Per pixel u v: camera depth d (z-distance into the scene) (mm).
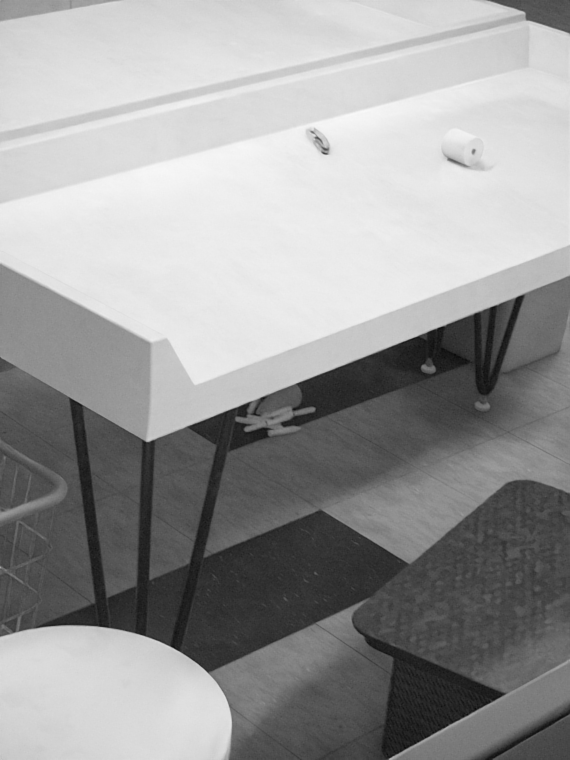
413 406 4365
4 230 2970
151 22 4119
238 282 2854
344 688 3335
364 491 3984
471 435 4256
